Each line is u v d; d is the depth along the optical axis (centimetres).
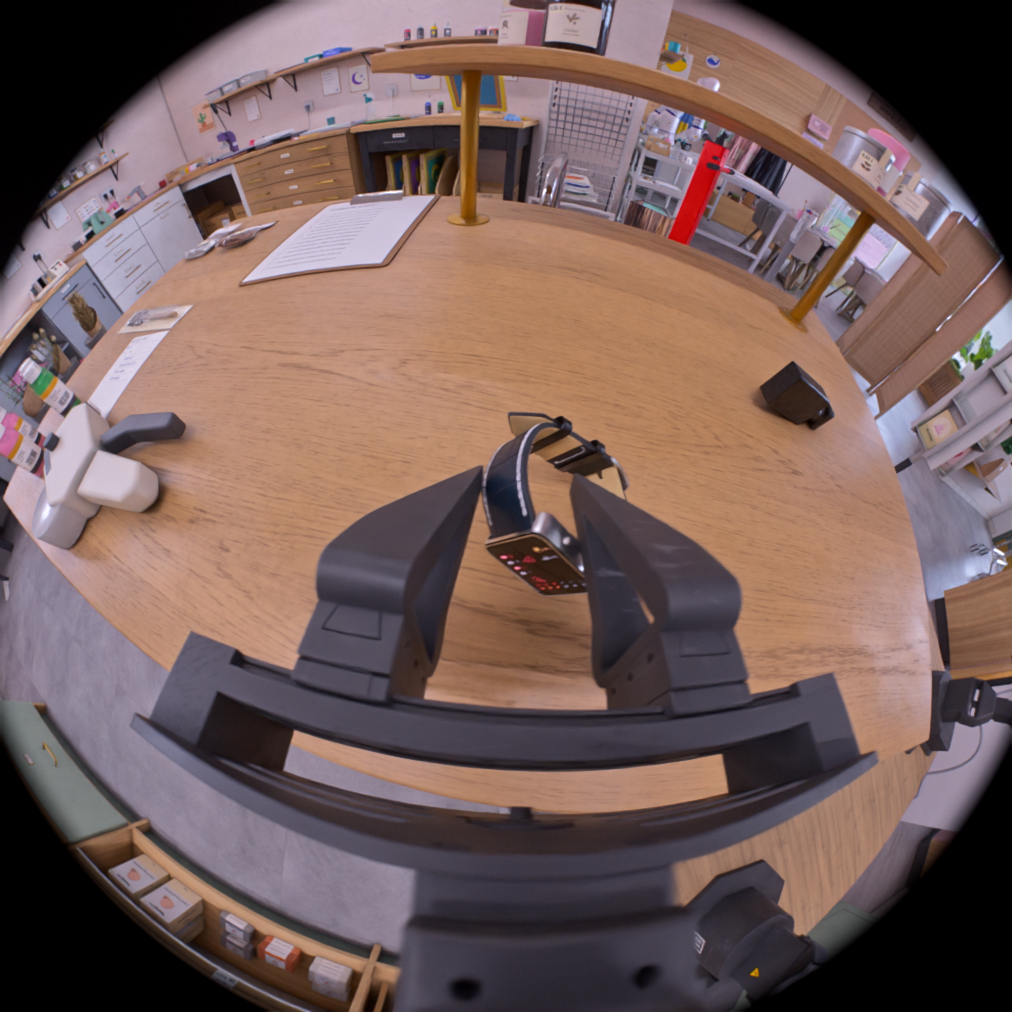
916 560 20.9
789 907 16.4
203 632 14.7
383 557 6.0
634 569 7.4
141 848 33.2
